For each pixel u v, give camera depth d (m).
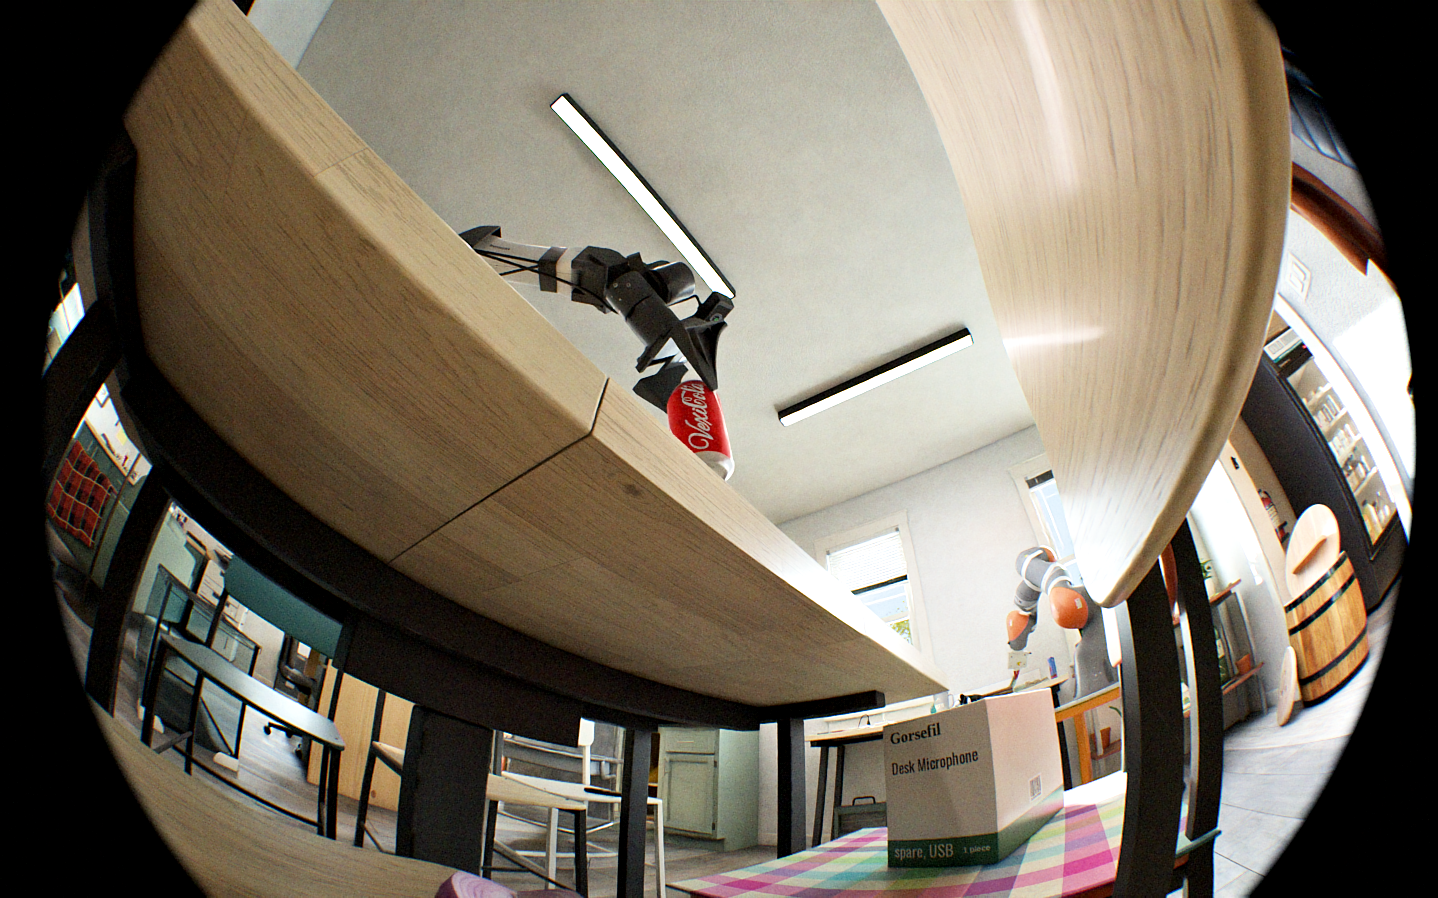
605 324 2.141
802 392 2.465
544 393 0.165
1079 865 0.111
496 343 0.150
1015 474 2.483
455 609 0.367
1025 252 0.120
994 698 0.293
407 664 0.352
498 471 0.202
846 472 2.996
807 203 1.658
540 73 1.183
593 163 1.517
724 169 1.557
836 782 1.950
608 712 0.744
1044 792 0.255
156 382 0.120
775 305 2.052
